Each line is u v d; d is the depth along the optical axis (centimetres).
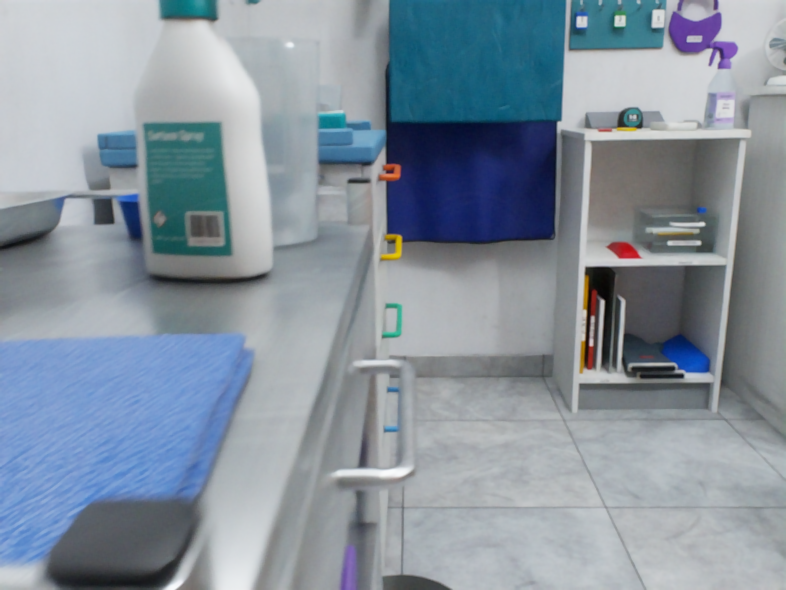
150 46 142.9
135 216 63.5
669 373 223.0
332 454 33.0
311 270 51.1
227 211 46.7
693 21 226.1
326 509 30.6
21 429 23.3
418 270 252.0
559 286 245.5
